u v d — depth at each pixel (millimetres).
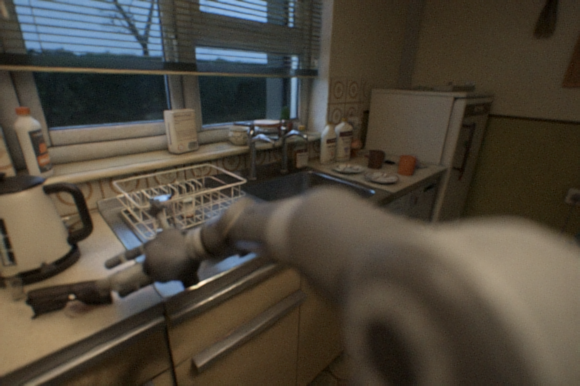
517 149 1898
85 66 939
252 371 961
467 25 1937
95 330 552
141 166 1051
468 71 1994
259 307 892
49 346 517
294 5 1560
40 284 668
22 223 640
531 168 1869
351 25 1655
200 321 745
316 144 1729
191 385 788
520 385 93
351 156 1839
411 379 115
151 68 1065
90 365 545
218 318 786
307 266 214
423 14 2113
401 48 2072
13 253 642
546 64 1705
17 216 632
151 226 953
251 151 1331
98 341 557
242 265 761
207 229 489
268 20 2982
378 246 149
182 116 1165
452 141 1616
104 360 597
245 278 776
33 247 660
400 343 120
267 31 1470
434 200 1772
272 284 904
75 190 704
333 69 1656
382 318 129
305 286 1035
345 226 196
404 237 134
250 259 780
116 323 572
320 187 1514
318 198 239
